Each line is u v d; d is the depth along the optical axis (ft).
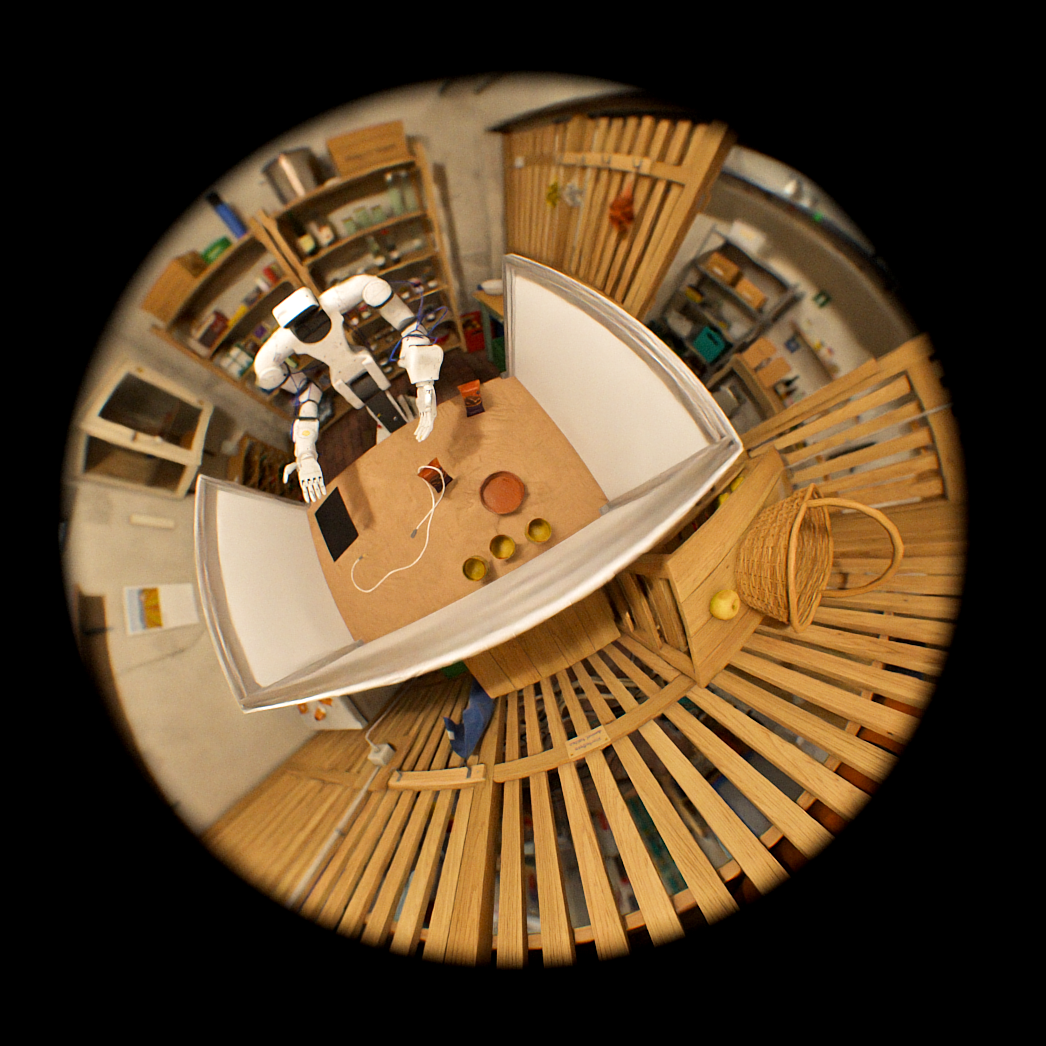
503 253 3.145
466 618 0.593
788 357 1.916
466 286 4.114
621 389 1.345
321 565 2.455
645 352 0.850
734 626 1.069
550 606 0.601
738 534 1.170
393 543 2.514
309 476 1.487
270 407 3.027
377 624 2.362
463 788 0.979
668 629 1.677
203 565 0.615
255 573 1.237
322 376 3.713
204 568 0.618
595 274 2.242
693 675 1.147
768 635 2.112
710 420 0.762
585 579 0.609
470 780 1.011
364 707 2.231
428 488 2.607
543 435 2.703
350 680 0.542
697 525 1.889
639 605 1.882
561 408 2.352
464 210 1.622
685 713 0.949
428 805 0.768
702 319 3.746
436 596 2.433
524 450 2.673
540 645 2.336
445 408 2.767
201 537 0.651
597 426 1.951
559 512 2.570
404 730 2.172
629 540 0.625
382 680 0.551
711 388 5.301
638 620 2.391
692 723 0.816
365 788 0.802
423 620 2.047
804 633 0.594
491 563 2.491
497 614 0.616
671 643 1.680
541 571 0.673
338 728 1.803
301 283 1.243
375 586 2.419
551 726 1.655
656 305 4.901
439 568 2.479
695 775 0.424
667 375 0.831
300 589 1.848
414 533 2.489
